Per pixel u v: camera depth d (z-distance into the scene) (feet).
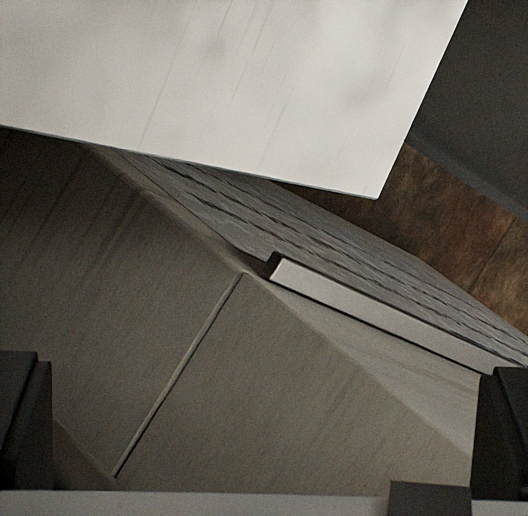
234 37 2.178
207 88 2.193
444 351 4.324
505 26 4.519
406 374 3.682
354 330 3.840
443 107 4.556
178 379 3.713
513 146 4.382
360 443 3.366
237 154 2.294
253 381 3.580
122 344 3.847
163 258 3.840
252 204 5.071
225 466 3.564
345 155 2.444
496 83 4.477
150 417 3.740
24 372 0.706
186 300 3.761
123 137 2.140
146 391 3.762
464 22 4.605
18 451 0.639
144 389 3.767
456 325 5.355
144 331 3.815
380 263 5.789
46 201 4.138
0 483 0.627
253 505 0.513
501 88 4.463
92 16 2.008
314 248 4.959
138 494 0.516
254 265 3.853
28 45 1.968
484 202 7.359
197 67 2.162
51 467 0.754
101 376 3.861
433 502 0.517
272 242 4.468
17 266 4.139
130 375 3.805
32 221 4.149
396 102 2.458
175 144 2.207
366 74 2.384
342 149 2.433
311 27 2.262
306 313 3.637
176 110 2.177
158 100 2.147
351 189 2.493
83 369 3.902
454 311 5.771
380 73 2.402
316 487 3.404
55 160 4.158
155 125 2.166
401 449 3.302
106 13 2.020
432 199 7.100
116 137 2.133
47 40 1.982
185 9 2.099
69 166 4.120
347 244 5.713
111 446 3.782
